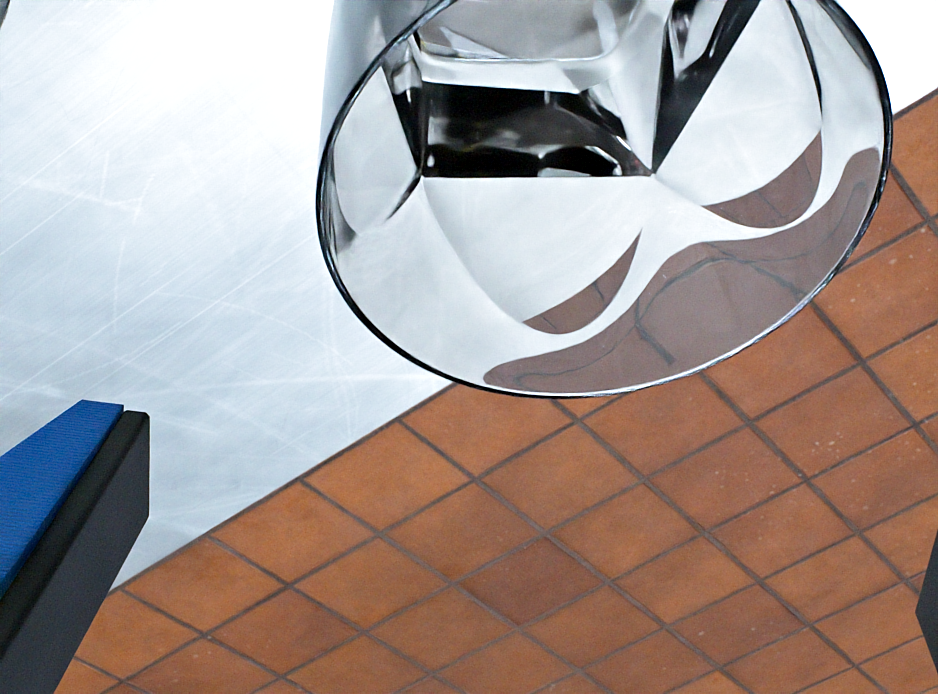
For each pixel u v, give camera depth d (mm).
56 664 88
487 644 2092
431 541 1903
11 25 287
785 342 1704
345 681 2119
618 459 1825
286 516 1831
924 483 1933
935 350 1744
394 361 367
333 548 1890
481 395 1711
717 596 2070
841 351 1727
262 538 1858
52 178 315
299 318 353
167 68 298
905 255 1624
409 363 368
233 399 370
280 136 313
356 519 1852
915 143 1509
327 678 2108
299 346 359
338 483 1797
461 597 2001
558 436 1780
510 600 2020
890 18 309
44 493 91
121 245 330
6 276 333
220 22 292
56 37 290
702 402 1765
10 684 80
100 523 94
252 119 309
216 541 1851
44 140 307
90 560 93
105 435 100
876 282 1649
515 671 2153
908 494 1946
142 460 103
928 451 1884
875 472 1904
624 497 1882
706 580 2039
